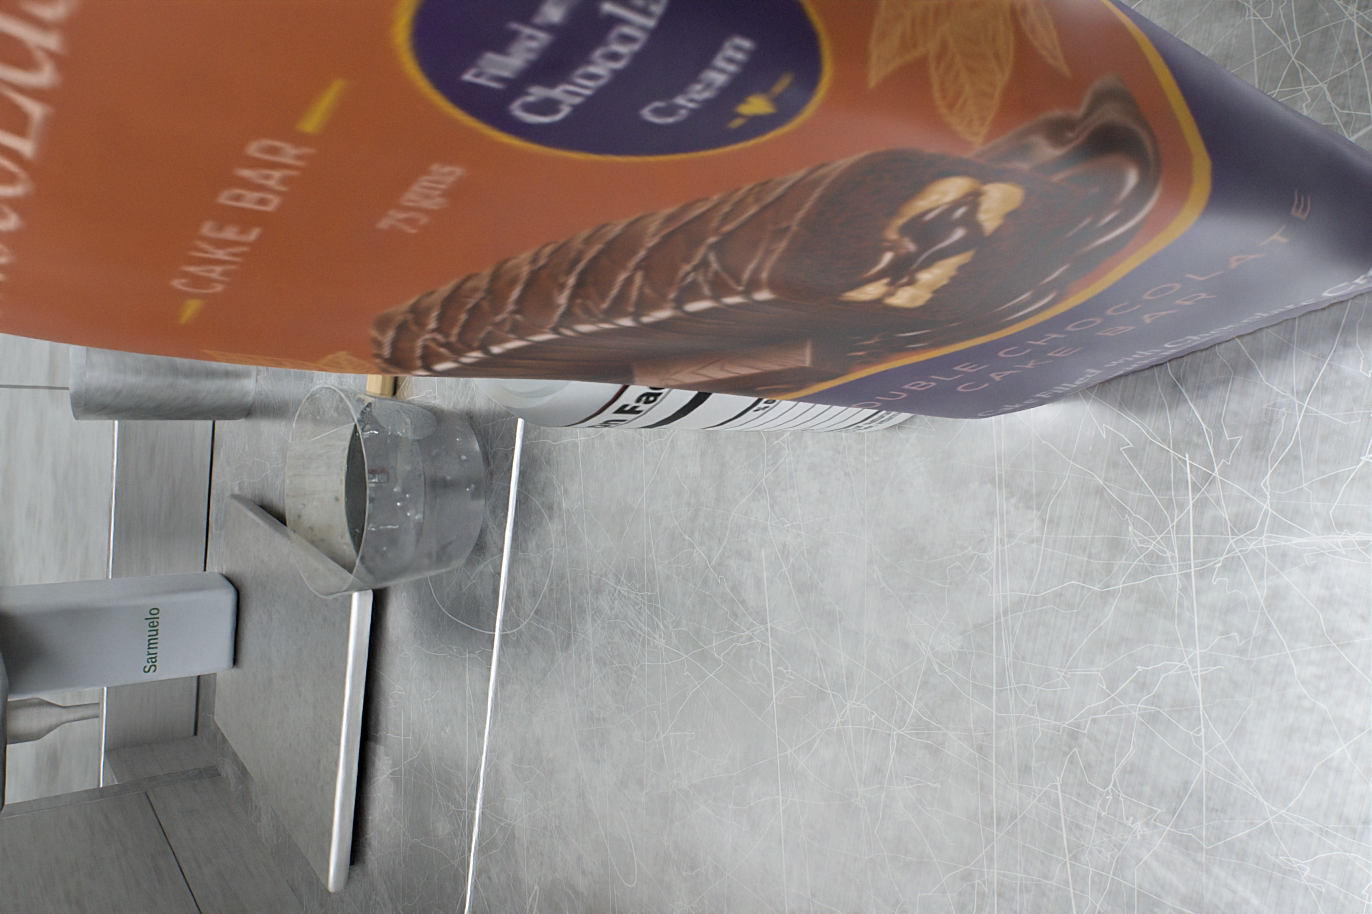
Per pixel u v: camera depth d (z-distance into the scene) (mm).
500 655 361
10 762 663
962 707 205
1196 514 168
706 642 270
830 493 234
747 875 256
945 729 208
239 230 63
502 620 361
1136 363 140
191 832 596
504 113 55
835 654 233
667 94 55
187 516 687
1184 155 81
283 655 516
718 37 52
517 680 351
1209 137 83
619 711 302
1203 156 82
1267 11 160
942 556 209
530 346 97
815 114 60
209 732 691
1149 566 175
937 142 66
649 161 63
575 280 80
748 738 256
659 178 65
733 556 261
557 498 330
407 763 425
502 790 359
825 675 235
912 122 63
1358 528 150
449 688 394
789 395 128
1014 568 196
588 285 82
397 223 66
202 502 691
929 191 73
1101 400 182
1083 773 184
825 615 235
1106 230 87
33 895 522
